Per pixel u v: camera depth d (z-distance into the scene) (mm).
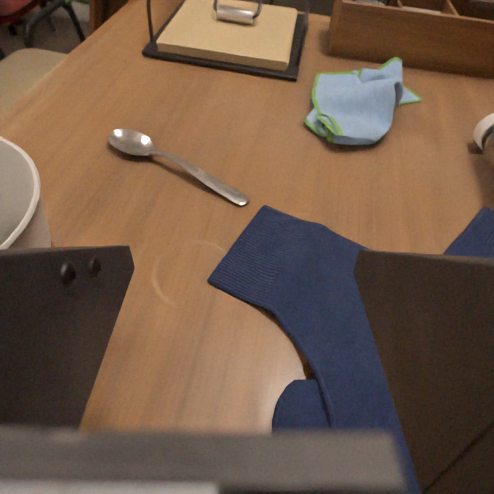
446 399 76
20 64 939
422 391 86
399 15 439
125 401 200
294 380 211
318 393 203
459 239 293
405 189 329
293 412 199
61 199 287
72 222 274
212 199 301
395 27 449
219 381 211
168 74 418
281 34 469
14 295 67
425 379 84
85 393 99
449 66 475
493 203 327
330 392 200
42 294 77
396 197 321
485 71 475
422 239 293
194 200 298
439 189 333
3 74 903
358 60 480
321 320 238
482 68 472
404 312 96
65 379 87
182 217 286
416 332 89
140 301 238
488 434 63
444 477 76
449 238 296
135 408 198
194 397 204
